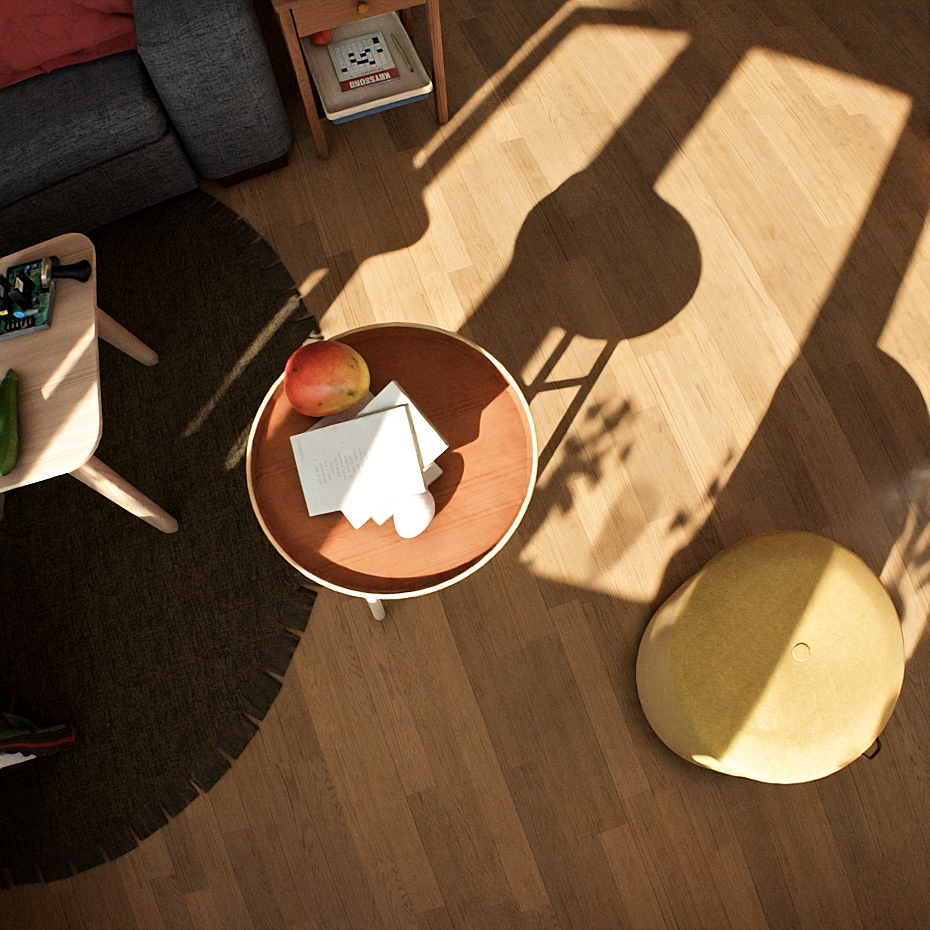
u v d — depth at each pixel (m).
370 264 1.866
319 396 1.172
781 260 1.839
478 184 1.936
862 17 2.169
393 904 1.400
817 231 1.867
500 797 1.467
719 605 1.180
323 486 1.188
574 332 1.787
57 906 1.392
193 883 1.417
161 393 1.772
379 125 2.018
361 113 1.825
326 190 1.949
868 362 1.742
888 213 1.887
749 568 1.198
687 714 1.147
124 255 1.911
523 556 1.624
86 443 1.199
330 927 1.386
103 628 1.595
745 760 1.111
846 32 2.138
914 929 1.314
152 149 1.715
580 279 1.833
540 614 1.584
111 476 1.398
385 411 1.141
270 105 1.727
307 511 1.215
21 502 1.697
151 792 1.478
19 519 1.683
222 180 1.937
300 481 1.231
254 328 1.817
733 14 2.157
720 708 1.129
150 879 1.418
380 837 1.447
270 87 1.688
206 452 1.719
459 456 1.235
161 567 1.636
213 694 1.545
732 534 1.621
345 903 1.403
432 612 1.592
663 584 1.593
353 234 1.898
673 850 1.415
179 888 1.413
